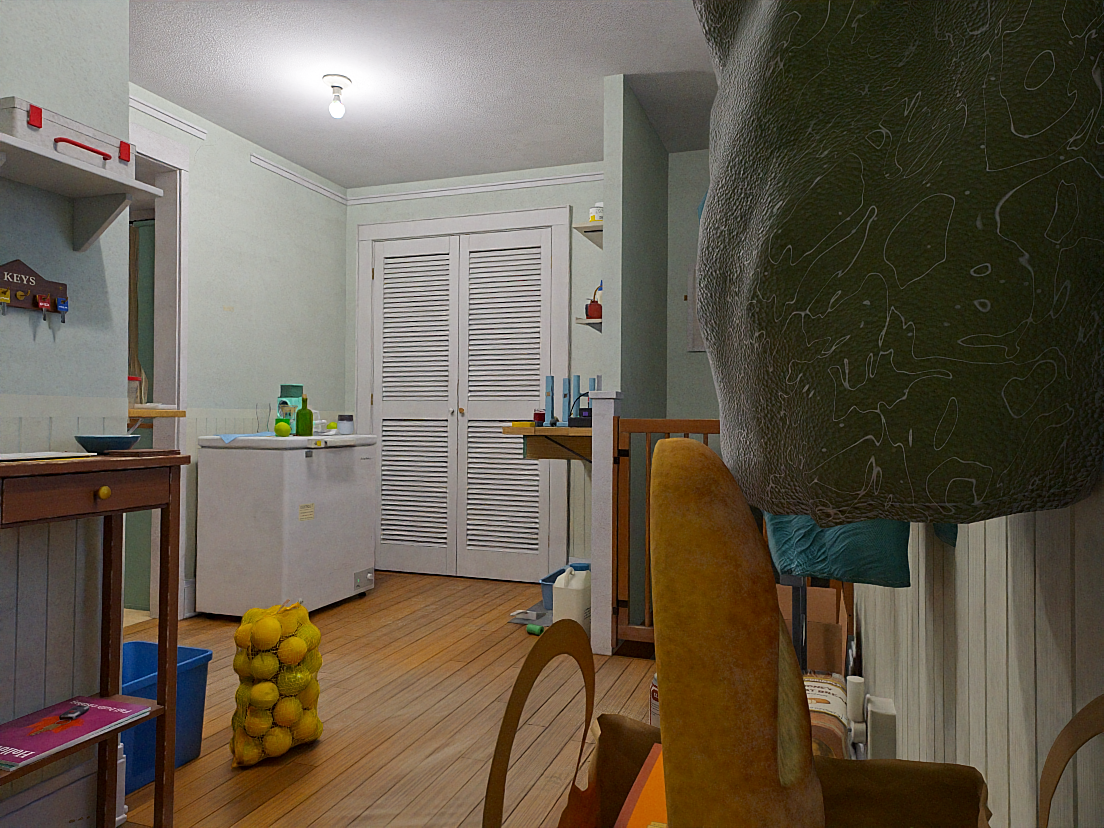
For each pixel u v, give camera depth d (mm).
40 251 1597
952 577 630
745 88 359
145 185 1600
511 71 3122
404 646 3112
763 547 295
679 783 262
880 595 1419
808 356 321
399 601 3875
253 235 3966
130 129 3249
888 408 299
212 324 3704
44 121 1425
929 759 771
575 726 2317
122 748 1777
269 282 4080
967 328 285
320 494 3585
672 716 269
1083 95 275
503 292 4395
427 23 2755
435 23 2754
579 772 2017
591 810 400
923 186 294
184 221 3519
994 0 300
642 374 3505
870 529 659
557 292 4241
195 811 1815
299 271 4311
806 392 325
